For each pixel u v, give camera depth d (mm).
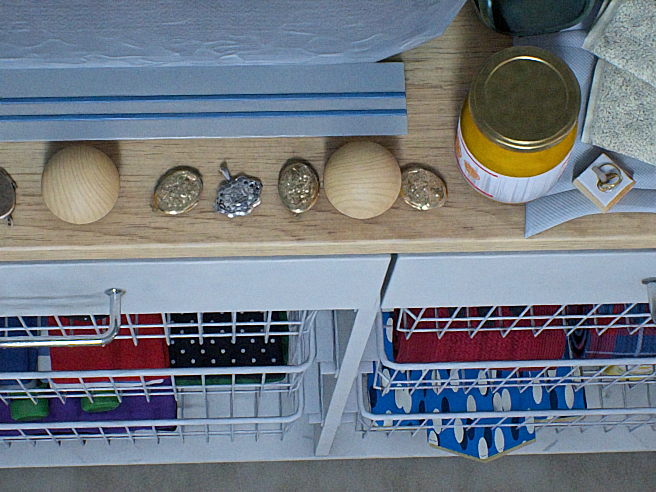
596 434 1880
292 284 1098
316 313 1469
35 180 1024
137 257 1033
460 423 1796
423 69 1060
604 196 1021
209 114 1001
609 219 1031
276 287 1104
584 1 1029
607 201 1020
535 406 1807
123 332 1566
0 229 1013
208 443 1859
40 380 1576
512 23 1032
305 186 1024
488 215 1029
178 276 1070
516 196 1001
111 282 1079
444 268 1073
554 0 1027
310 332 1460
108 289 1093
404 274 1084
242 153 1036
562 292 1141
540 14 1031
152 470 1923
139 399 1779
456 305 1165
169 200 1018
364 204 992
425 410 1798
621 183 1024
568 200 1032
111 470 1921
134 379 1557
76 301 1121
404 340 1546
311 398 1683
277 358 1585
